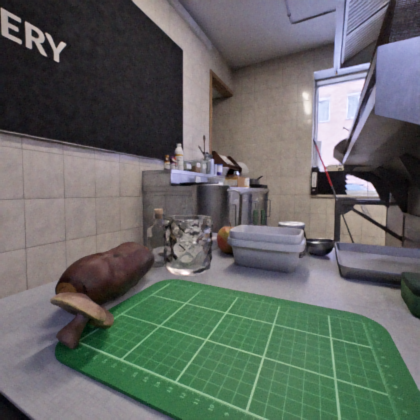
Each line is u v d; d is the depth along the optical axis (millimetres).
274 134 3338
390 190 1574
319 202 3103
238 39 2885
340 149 1762
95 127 1506
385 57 513
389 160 1345
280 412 137
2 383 160
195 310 254
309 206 3162
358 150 1116
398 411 138
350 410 138
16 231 1159
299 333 213
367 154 1209
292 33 2771
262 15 2490
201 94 2757
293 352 188
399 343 204
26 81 1161
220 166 2631
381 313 255
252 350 190
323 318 239
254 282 340
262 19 2548
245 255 399
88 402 146
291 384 157
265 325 226
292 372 167
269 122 3364
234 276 364
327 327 223
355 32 1860
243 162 3572
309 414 136
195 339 204
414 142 864
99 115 1530
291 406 141
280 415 135
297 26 2653
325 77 3209
